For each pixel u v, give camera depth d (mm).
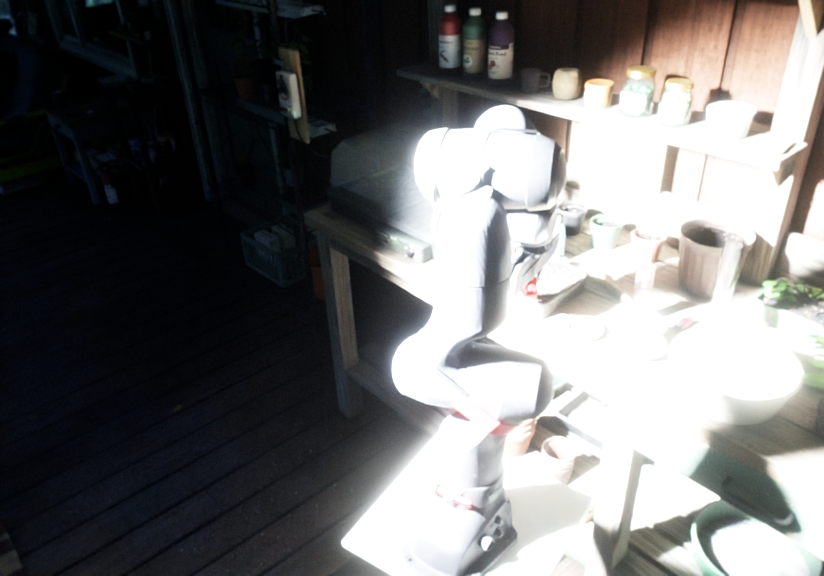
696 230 1716
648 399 1399
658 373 1452
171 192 4653
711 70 1703
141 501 2335
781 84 1592
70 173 4798
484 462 1109
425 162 973
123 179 4899
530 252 1501
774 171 1541
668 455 1431
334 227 2126
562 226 1823
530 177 926
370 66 2643
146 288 3564
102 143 5060
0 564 2133
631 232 2003
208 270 3688
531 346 1613
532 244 1453
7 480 2446
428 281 1833
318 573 2062
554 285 1696
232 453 2510
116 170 4564
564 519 1246
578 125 1992
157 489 2378
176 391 2831
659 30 1766
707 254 1610
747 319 1605
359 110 2884
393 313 3254
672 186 1905
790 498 1245
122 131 4351
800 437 1275
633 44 1834
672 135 1597
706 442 1328
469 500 1138
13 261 3906
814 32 1408
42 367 3017
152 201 4537
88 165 4391
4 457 2548
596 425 2199
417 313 3134
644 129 1645
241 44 3662
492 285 947
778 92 1604
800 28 1437
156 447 2556
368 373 2490
